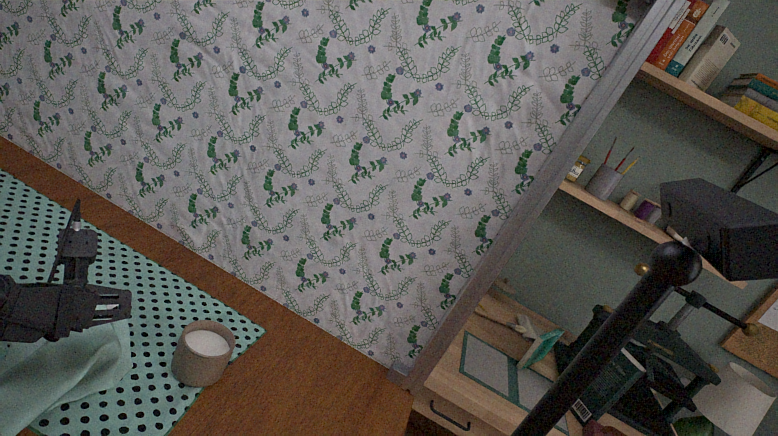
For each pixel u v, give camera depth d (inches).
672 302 66.66
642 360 55.80
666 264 10.69
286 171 40.42
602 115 31.85
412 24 34.52
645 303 11.14
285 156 40.03
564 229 67.04
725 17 55.39
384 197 38.97
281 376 36.83
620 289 67.78
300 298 43.89
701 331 66.95
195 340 32.78
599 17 31.56
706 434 62.85
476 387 46.86
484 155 36.03
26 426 25.04
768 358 65.42
